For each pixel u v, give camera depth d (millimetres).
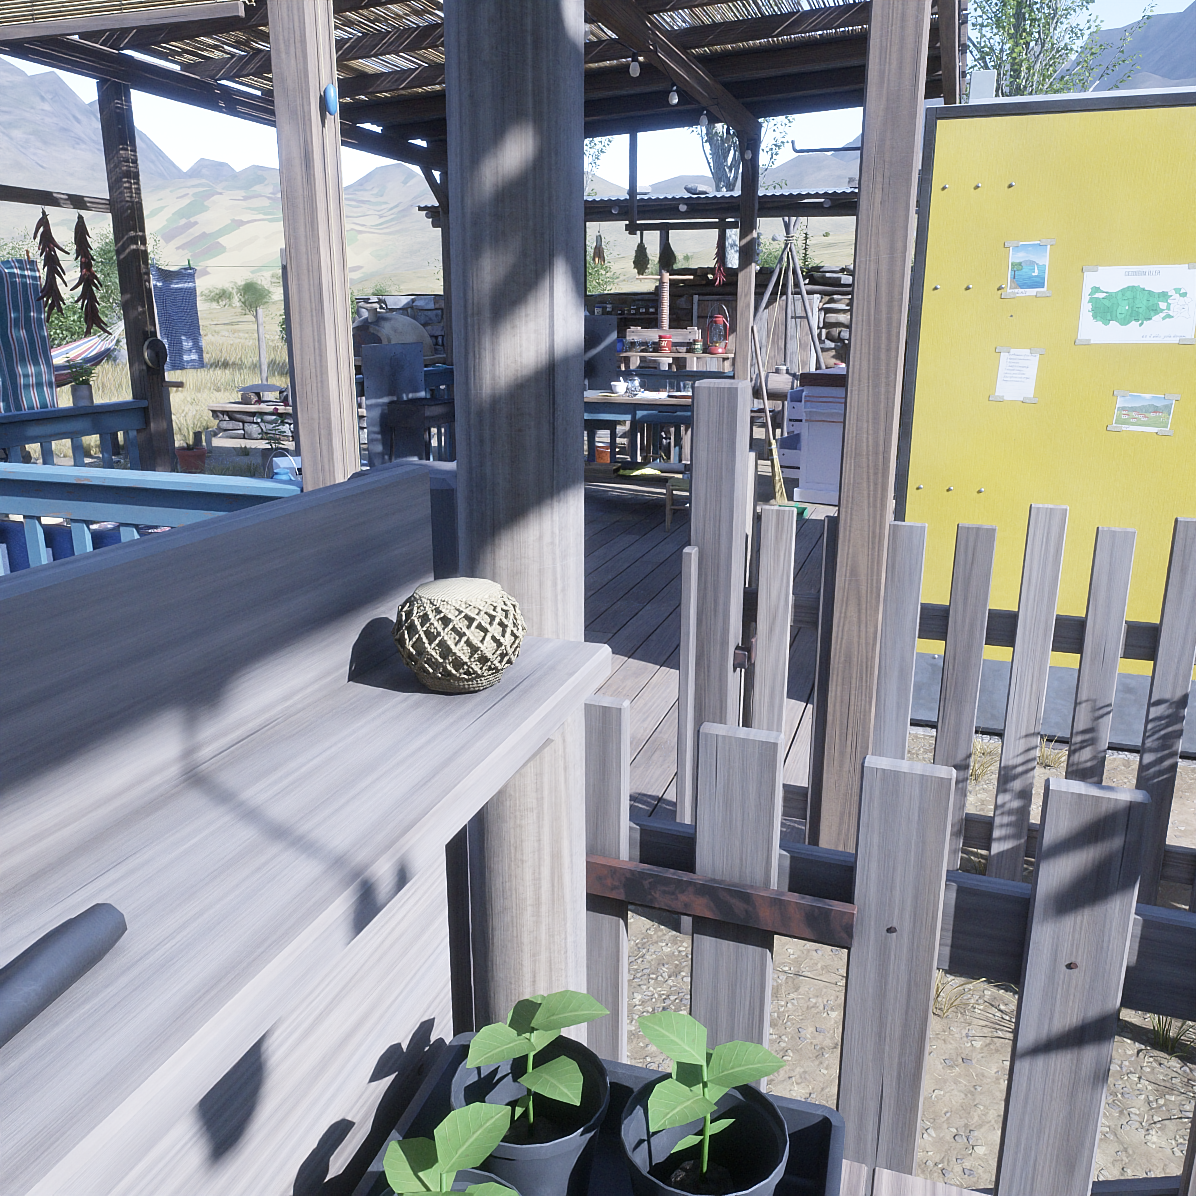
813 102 6541
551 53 597
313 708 508
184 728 430
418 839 389
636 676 3873
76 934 300
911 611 2037
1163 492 3001
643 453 9978
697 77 5158
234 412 10960
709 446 1983
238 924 329
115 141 4489
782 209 9402
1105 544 1894
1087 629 1940
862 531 2020
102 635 383
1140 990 854
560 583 683
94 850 374
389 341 12503
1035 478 3104
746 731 908
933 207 3012
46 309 24059
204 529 436
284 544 485
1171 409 2941
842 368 7753
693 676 2098
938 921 881
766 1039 973
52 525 2865
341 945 342
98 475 2601
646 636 4349
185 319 6968
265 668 479
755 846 924
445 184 7398
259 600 470
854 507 2013
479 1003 778
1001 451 3117
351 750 459
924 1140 1710
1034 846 2096
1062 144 2867
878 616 2051
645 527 6543
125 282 4654
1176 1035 1924
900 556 2017
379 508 564
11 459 4146
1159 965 843
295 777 433
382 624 578
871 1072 939
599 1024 1035
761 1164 570
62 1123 248
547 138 608
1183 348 2895
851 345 1940
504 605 521
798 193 9114
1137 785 1984
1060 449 3062
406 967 642
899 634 2056
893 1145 950
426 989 672
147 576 402
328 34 2193
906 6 1773
